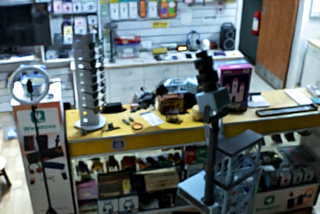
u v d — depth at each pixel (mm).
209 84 1982
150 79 4563
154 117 2961
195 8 4652
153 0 4421
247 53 7036
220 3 4673
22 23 4067
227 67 2885
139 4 4451
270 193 3375
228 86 2935
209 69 1991
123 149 2810
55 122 2977
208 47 4812
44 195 3276
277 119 3005
